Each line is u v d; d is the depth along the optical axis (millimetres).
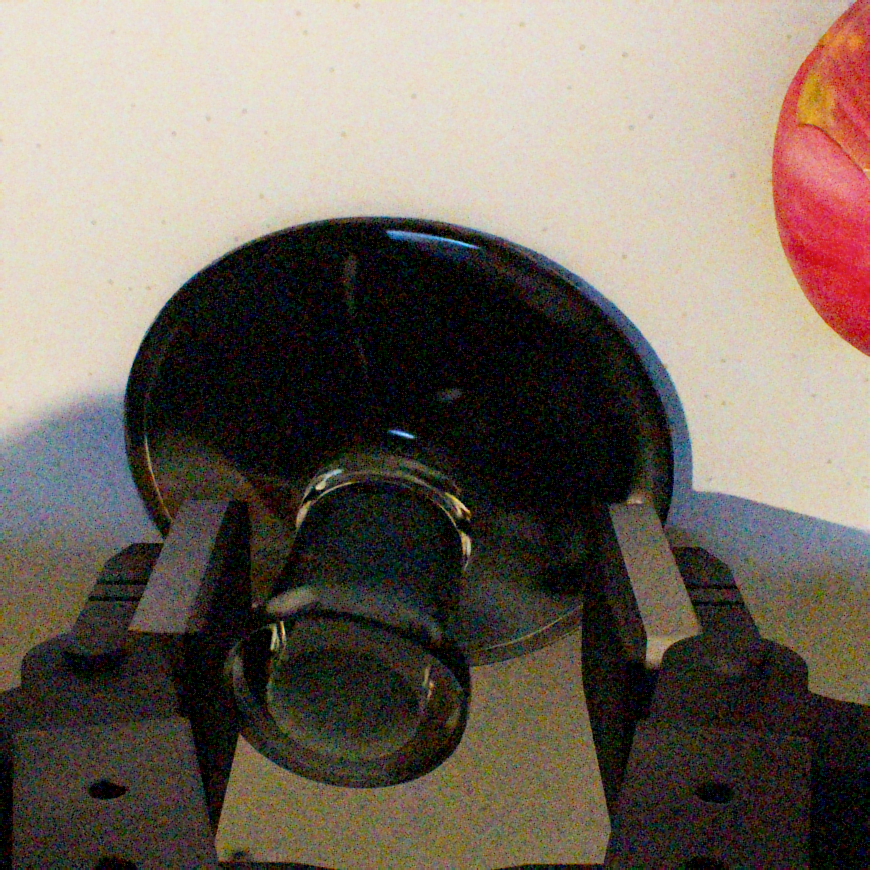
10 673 213
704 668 130
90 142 164
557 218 162
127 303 175
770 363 169
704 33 148
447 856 224
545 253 165
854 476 176
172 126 161
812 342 167
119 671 128
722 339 168
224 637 153
